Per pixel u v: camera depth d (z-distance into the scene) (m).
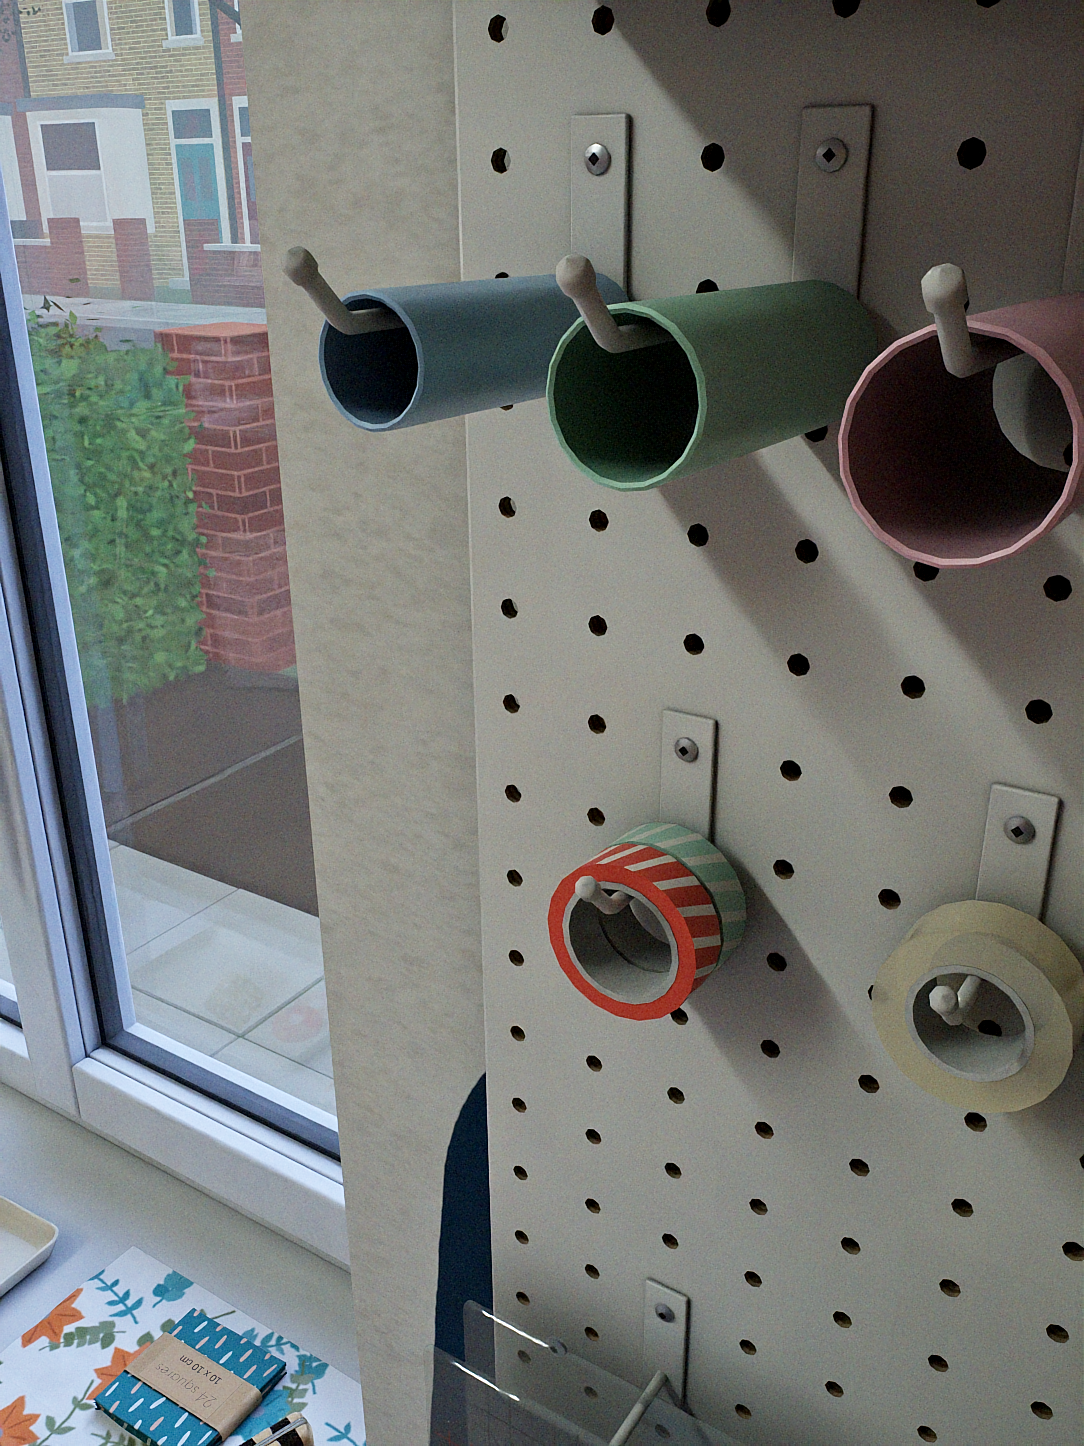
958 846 0.326
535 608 0.374
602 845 0.390
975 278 0.279
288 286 0.415
